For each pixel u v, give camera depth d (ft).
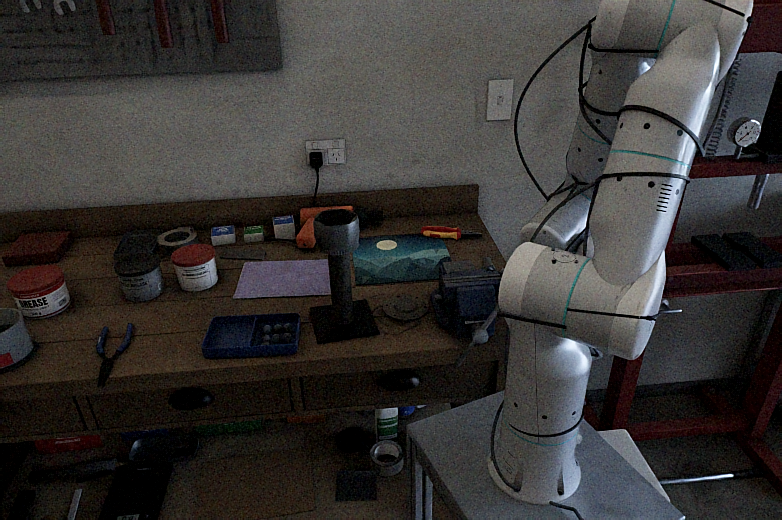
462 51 5.232
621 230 2.396
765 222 6.507
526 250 2.664
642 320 2.332
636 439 6.628
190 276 4.644
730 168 4.987
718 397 7.427
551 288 2.520
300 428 6.277
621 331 2.371
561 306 2.497
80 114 5.156
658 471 6.623
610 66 2.677
